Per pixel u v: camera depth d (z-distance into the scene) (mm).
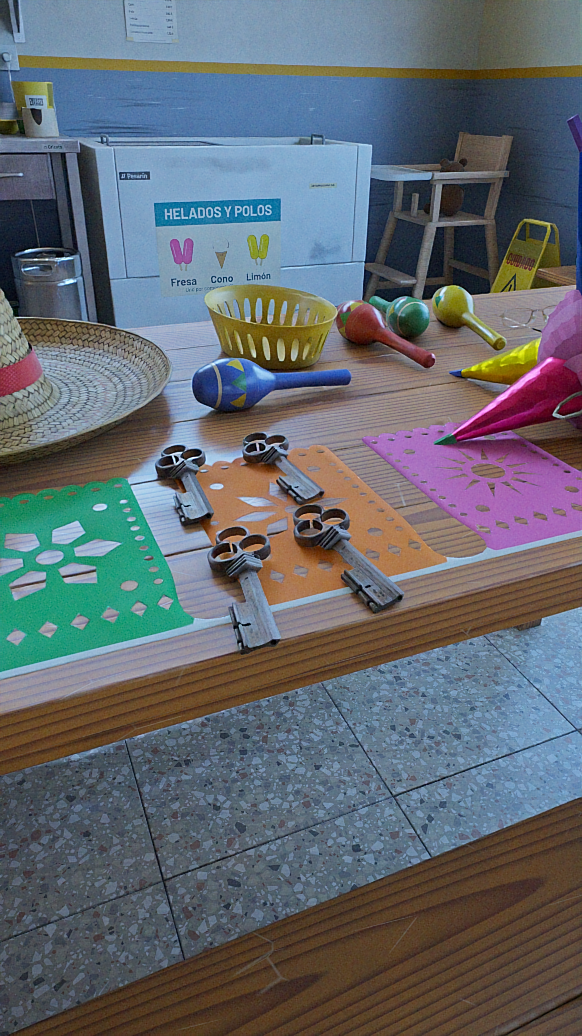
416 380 897
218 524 588
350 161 2839
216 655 451
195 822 1191
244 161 2686
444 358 974
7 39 2789
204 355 972
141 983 557
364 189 2914
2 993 966
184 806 1217
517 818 1207
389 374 915
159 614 485
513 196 3464
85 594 504
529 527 591
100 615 484
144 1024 533
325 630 475
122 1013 539
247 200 2754
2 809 1209
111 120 3045
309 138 3212
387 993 553
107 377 889
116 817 1197
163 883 1102
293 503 620
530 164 3325
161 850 1147
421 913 606
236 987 555
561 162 3154
